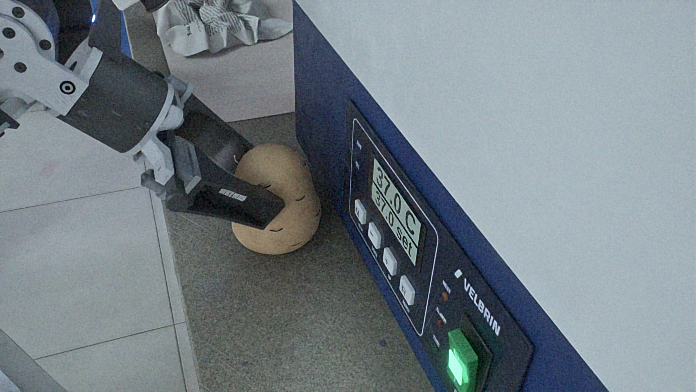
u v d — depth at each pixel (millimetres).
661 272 170
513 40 215
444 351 331
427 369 369
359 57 364
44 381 820
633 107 168
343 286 467
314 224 475
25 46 318
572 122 194
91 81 347
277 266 481
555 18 192
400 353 419
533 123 213
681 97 153
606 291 194
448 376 332
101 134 368
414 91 300
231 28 785
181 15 803
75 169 1984
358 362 412
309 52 478
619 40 168
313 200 464
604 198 186
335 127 452
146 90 369
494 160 242
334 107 444
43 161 2012
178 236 505
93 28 344
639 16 160
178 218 523
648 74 161
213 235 507
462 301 297
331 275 476
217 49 776
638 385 188
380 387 397
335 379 401
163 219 1803
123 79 359
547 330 237
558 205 209
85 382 1357
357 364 411
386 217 373
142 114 367
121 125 364
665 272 169
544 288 227
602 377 204
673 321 170
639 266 178
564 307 217
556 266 217
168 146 377
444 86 270
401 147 340
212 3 823
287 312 444
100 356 1413
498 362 274
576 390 227
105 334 1463
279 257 489
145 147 365
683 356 169
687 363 168
